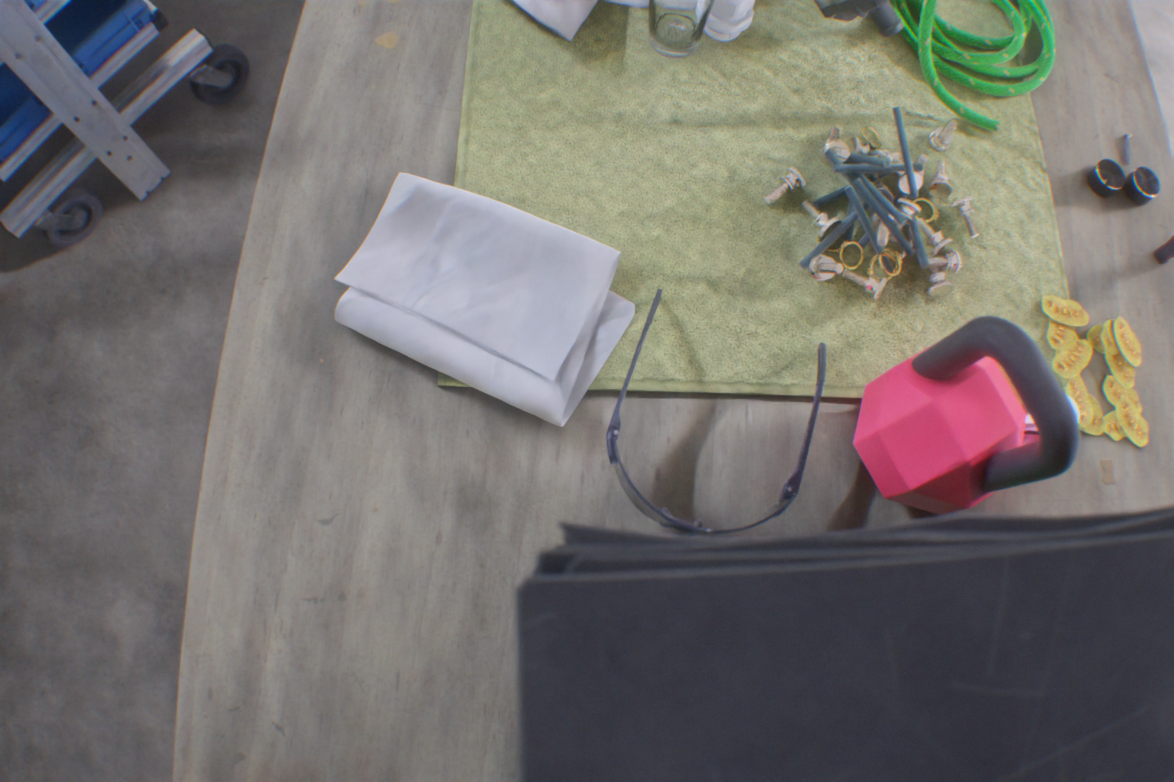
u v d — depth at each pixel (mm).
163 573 1243
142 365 1327
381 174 580
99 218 1375
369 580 511
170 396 1315
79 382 1318
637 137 585
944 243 548
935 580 234
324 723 488
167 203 1403
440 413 537
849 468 532
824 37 612
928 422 444
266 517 519
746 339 549
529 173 577
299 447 531
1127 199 589
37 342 1335
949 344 418
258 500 522
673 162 580
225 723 486
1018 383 371
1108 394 545
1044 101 609
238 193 1407
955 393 441
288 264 562
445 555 515
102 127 1182
